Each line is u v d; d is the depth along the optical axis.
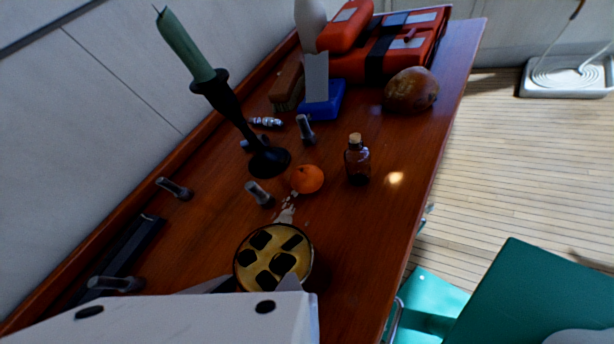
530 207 1.081
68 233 0.367
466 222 1.121
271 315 0.058
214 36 0.471
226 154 0.466
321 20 0.513
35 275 0.348
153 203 0.441
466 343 0.307
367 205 0.314
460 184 1.239
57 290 0.363
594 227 0.971
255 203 0.371
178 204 0.420
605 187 1.044
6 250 0.314
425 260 1.075
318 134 0.424
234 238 0.343
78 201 0.365
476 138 1.375
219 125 0.532
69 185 0.349
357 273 0.268
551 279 0.320
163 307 0.065
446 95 0.392
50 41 0.289
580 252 0.936
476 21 0.492
